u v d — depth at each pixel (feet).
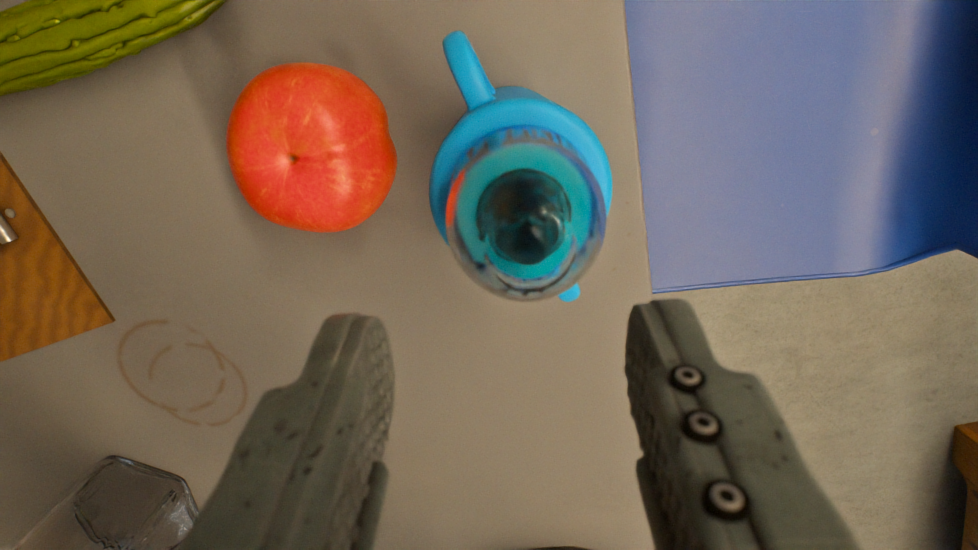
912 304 3.673
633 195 1.031
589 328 1.144
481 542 1.391
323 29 0.934
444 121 0.988
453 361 1.184
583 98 0.966
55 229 1.091
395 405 1.234
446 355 1.179
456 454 1.283
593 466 1.286
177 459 1.313
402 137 1.001
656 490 0.308
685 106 1.829
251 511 0.229
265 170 0.787
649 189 1.915
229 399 1.240
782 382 3.939
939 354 3.815
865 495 4.323
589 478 1.300
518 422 1.242
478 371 1.192
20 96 0.992
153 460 1.317
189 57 0.958
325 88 0.772
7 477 1.351
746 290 3.668
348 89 0.800
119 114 0.999
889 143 1.844
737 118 1.846
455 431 1.257
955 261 3.547
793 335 3.789
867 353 3.828
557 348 1.164
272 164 0.785
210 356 1.197
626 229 1.057
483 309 1.133
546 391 1.208
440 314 1.141
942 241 1.819
